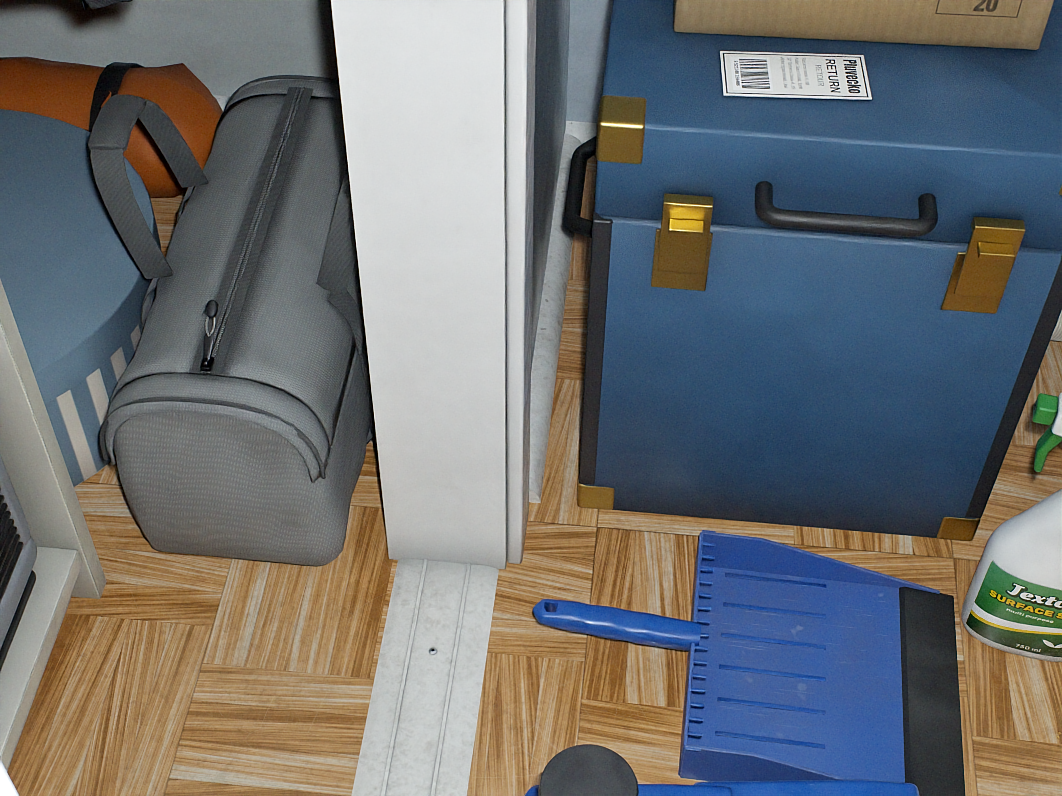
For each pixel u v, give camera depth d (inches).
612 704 46.46
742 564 49.49
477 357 42.18
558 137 59.48
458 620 48.17
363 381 50.65
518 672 47.17
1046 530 43.79
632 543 50.56
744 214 41.01
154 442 45.03
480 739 45.60
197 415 43.99
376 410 44.33
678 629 45.85
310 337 46.10
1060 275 41.48
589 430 48.37
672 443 48.48
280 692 46.59
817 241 41.47
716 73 40.66
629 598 49.08
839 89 40.10
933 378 45.04
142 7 62.15
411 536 48.88
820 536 50.86
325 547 48.29
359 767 44.89
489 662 47.40
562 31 56.29
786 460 48.54
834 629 48.20
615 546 50.47
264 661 47.32
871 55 41.30
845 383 45.58
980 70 40.90
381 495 51.78
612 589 49.31
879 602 48.90
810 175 39.78
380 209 38.40
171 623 48.21
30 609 45.24
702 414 47.29
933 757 45.20
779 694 46.61
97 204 52.59
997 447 47.02
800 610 48.68
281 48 62.99
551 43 50.66
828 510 50.25
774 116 39.44
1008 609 46.19
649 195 40.84
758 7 41.04
